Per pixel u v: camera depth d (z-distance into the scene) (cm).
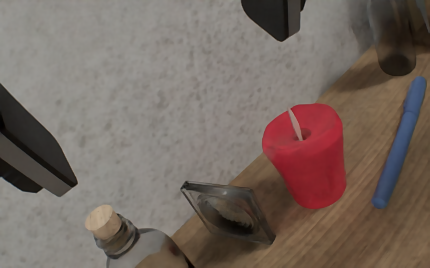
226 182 30.2
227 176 30.1
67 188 9.9
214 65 26.4
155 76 23.9
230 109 28.4
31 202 20.8
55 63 19.7
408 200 21.5
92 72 21.2
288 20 10.6
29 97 19.3
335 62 34.7
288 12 10.3
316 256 21.5
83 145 22.1
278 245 23.3
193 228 27.4
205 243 25.8
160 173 26.1
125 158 24.2
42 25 18.5
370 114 29.2
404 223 20.4
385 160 24.9
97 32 20.7
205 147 27.9
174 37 23.9
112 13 20.9
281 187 27.2
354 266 19.8
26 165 8.2
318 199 23.4
